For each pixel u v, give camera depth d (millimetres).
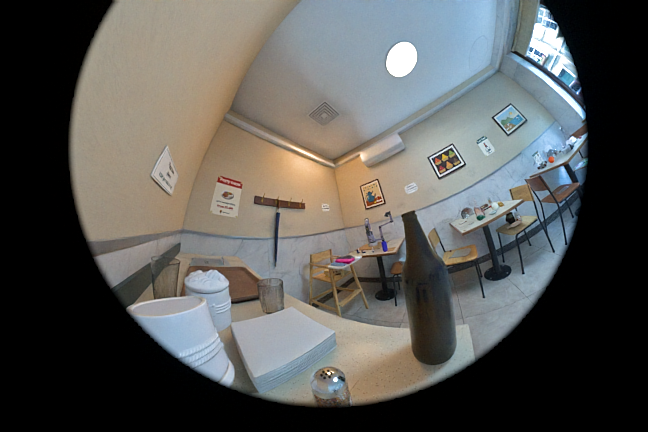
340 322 133
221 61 376
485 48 821
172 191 323
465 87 1362
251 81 1264
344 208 2370
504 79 809
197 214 698
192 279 98
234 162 1261
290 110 1745
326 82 1470
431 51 1106
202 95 383
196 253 514
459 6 512
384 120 2178
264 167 1579
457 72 1313
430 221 1289
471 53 979
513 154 663
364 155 2323
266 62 1128
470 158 1171
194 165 684
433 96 1761
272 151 1821
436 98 1800
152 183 168
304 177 2092
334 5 754
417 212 1475
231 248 775
